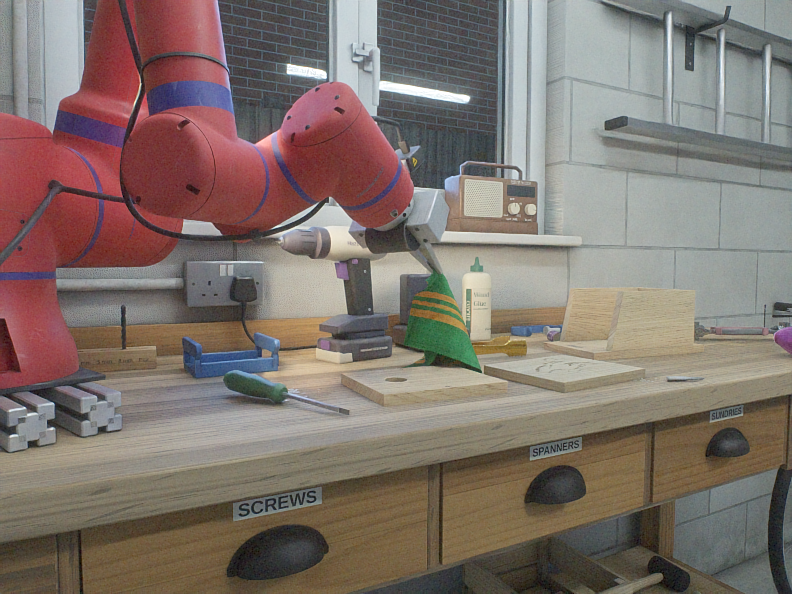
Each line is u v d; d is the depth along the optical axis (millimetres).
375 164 684
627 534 1734
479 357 1067
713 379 867
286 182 674
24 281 606
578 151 1558
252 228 716
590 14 1555
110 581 497
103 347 1018
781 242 2050
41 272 628
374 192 704
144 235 794
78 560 488
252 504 553
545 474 730
